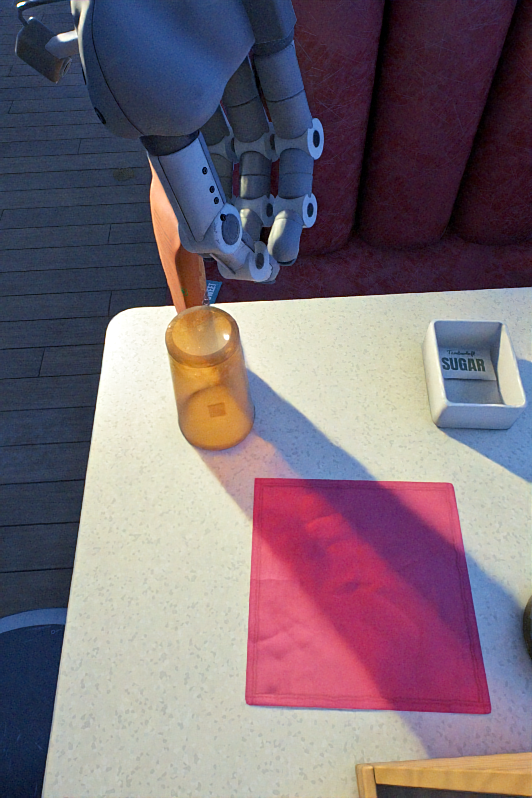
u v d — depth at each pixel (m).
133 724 0.372
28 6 0.274
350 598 0.415
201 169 0.275
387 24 0.791
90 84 0.242
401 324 0.571
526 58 0.806
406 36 0.773
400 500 0.460
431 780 0.285
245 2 0.227
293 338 0.563
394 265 1.032
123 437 0.500
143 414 0.514
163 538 0.446
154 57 0.225
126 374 0.540
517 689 0.380
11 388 1.444
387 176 0.941
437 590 0.418
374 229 1.031
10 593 1.146
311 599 0.416
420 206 0.970
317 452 0.488
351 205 0.992
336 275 1.019
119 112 0.244
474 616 0.407
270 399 0.521
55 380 1.457
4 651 0.842
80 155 2.046
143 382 0.535
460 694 0.378
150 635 0.404
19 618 0.872
